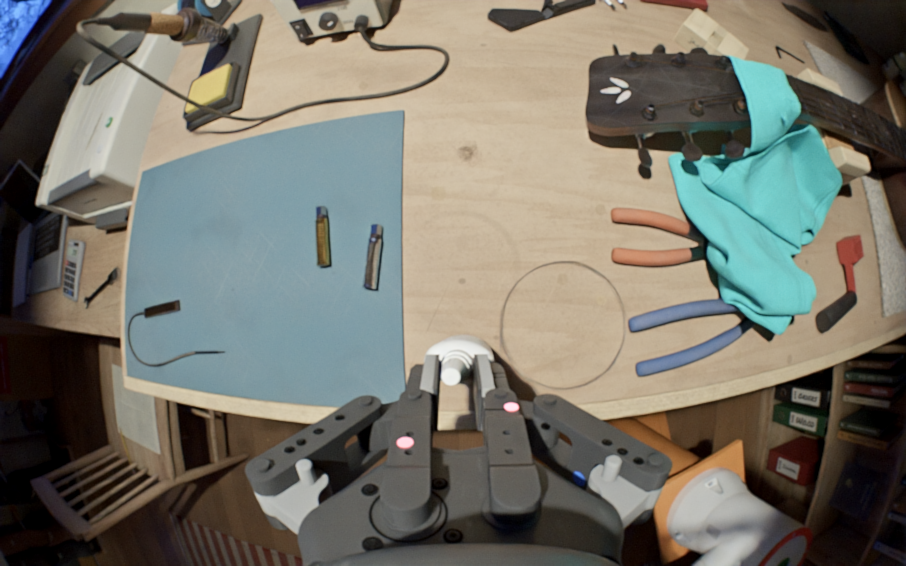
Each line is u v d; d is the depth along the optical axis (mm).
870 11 203
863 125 178
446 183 284
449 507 77
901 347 387
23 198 390
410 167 287
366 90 301
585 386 259
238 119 279
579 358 262
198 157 302
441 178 285
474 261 275
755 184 246
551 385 260
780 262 227
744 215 253
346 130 293
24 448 807
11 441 675
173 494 1119
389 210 280
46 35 191
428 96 296
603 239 272
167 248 291
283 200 287
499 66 297
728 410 1066
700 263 265
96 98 351
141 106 339
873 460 492
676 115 228
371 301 272
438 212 281
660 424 1070
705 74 220
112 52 128
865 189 255
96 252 482
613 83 247
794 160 255
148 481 640
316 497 83
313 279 277
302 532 65
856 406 623
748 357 252
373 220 280
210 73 288
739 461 405
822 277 254
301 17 272
